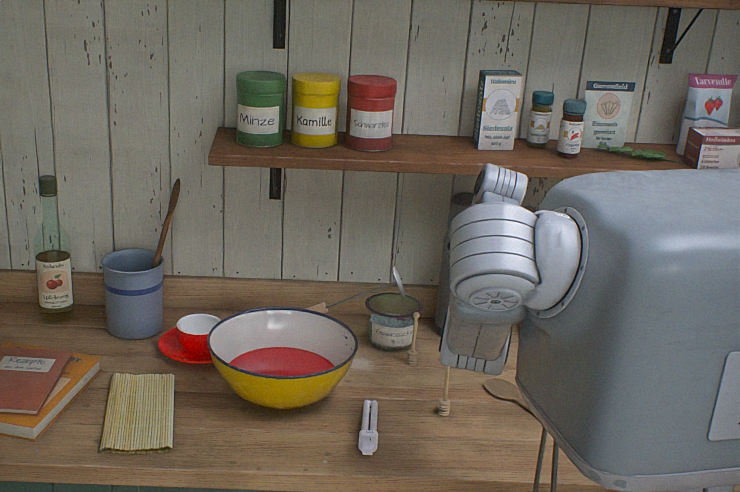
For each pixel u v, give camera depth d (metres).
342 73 1.894
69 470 1.534
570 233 0.995
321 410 1.709
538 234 1.003
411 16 1.851
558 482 1.535
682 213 0.963
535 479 1.265
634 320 0.929
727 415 0.979
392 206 2.001
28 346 1.830
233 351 1.796
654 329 0.928
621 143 1.886
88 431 1.620
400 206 2.001
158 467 1.533
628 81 1.894
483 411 1.725
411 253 2.042
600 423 0.985
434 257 2.046
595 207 0.996
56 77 1.902
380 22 1.854
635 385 0.953
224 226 2.024
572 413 1.028
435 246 2.036
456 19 1.850
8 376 1.700
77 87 1.910
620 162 1.799
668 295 0.914
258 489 1.544
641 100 1.915
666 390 0.955
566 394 1.040
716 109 1.817
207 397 1.736
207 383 1.782
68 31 1.867
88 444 1.585
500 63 1.883
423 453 1.596
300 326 1.842
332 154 1.779
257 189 1.990
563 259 0.985
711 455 1.000
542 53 1.874
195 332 1.918
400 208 2.003
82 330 1.960
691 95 1.820
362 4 1.841
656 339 0.932
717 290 0.918
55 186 1.893
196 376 1.804
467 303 1.047
